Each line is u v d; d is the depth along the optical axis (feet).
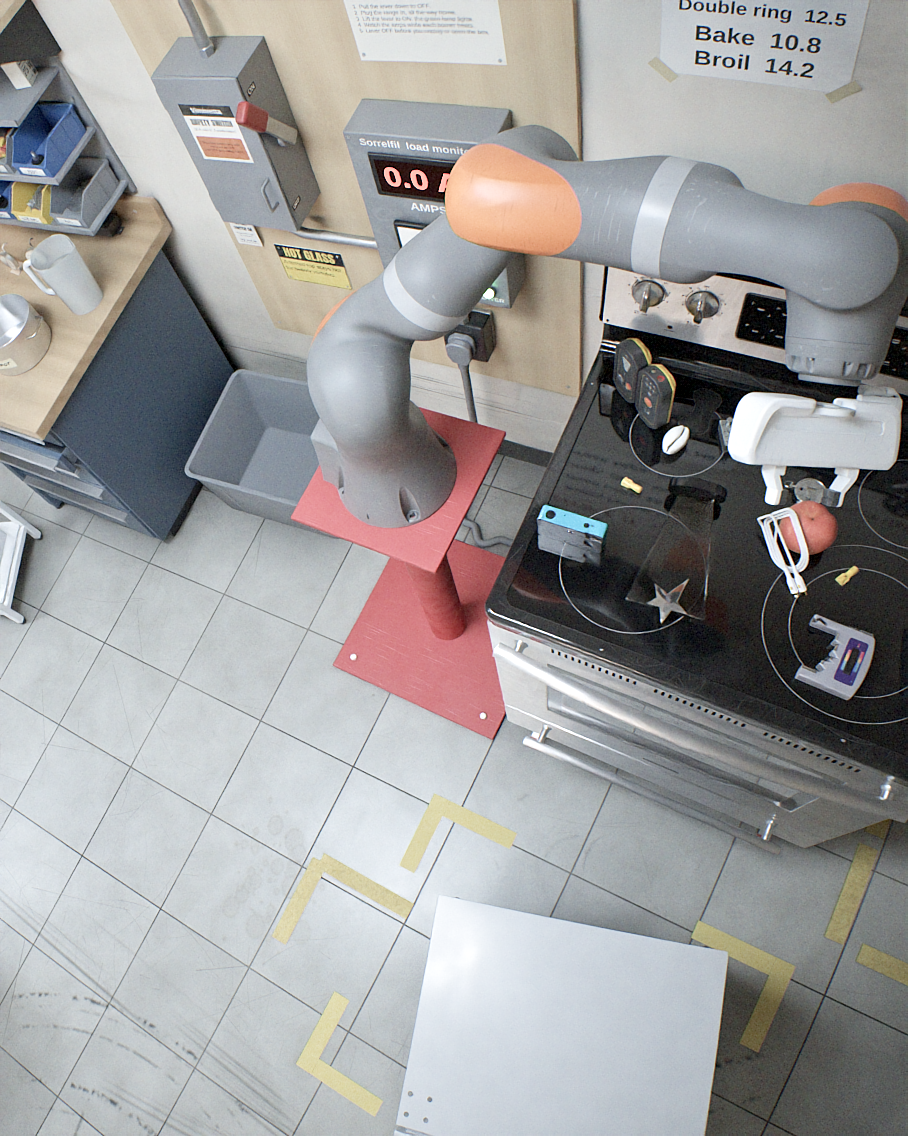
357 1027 7.162
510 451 8.396
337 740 8.195
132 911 8.401
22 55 5.839
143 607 9.671
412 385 8.235
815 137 3.726
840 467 2.739
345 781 8.017
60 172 6.702
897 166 3.587
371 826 7.762
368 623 8.459
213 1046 7.593
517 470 8.429
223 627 9.159
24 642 10.183
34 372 7.531
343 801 7.954
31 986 8.535
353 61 4.829
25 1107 8.077
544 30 3.985
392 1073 6.907
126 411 8.219
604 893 6.756
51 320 7.700
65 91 6.493
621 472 4.583
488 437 5.341
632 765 6.176
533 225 3.008
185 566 9.641
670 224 2.743
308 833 7.978
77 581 10.191
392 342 4.287
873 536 3.907
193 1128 7.382
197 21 4.897
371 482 5.085
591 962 4.315
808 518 3.867
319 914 7.659
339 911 7.597
